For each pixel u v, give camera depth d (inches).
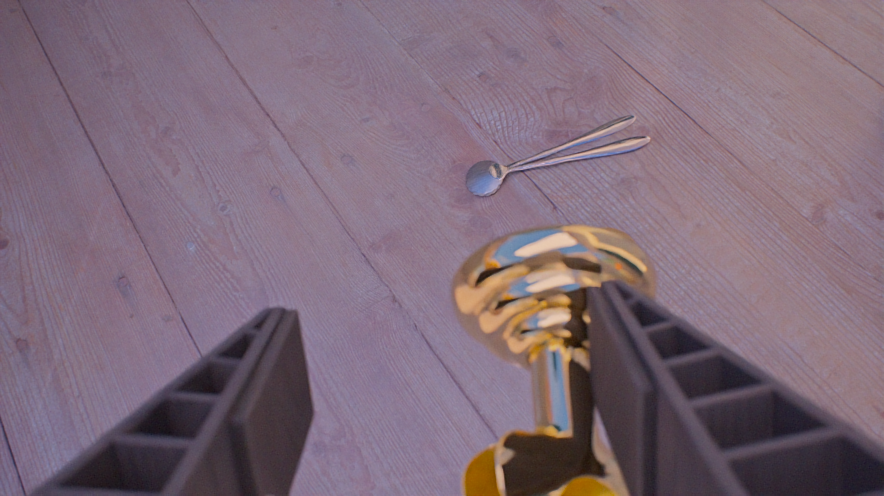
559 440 4.24
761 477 2.68
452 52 21.85
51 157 21.35
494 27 22.20
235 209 19.72
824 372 15.90
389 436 16.15
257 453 3.43
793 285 16.99
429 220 18.92
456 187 19.35
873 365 15.86
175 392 3.49
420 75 21.51
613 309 4.09
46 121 22.11
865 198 17.95
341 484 15.73
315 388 16.90
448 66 21.58
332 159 20.25
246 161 20.53
